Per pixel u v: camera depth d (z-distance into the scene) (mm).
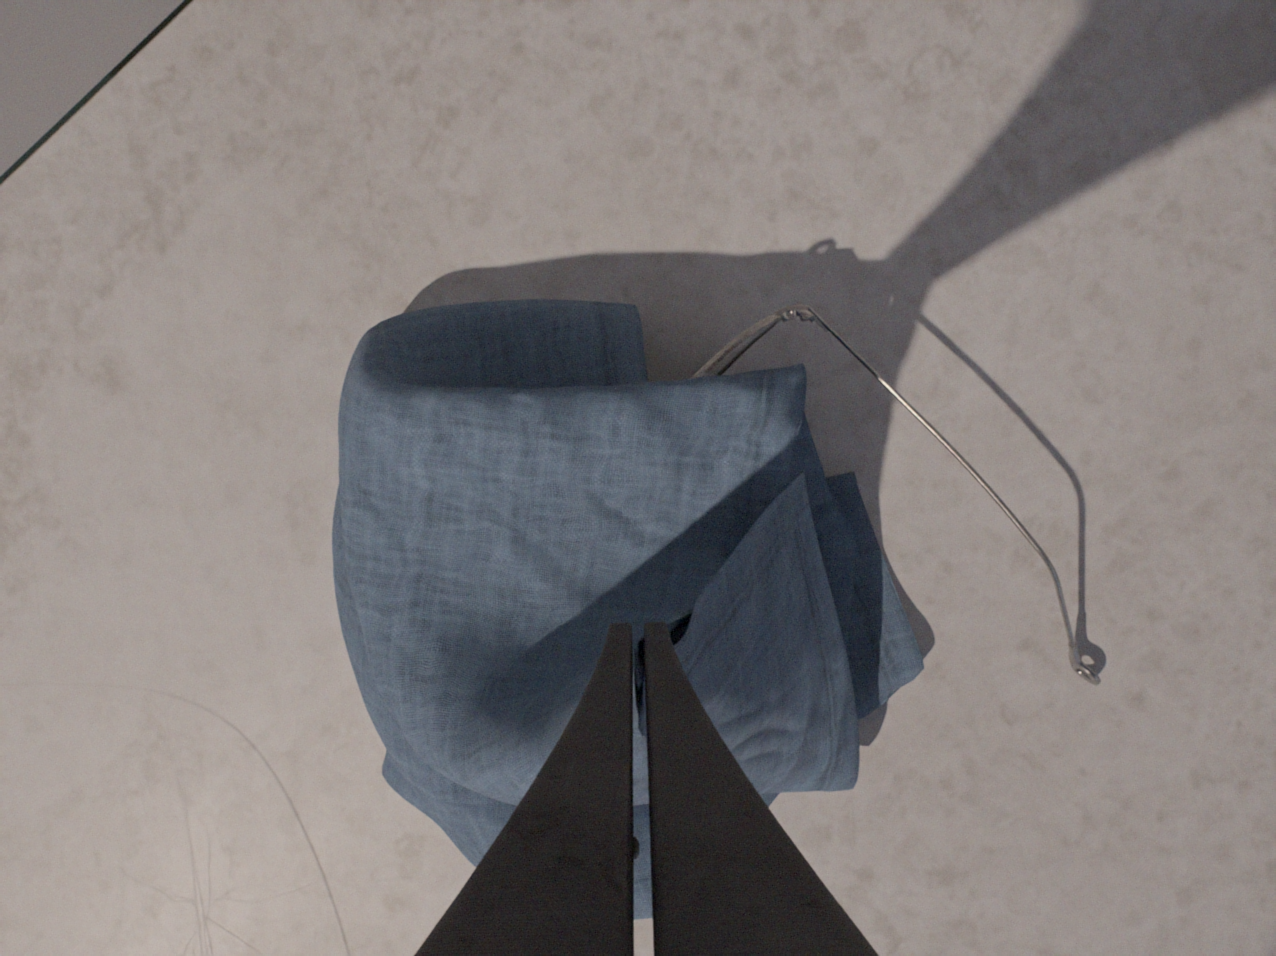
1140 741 252
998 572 251
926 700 254
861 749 255
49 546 261
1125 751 253
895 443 251
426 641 203
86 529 260
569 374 225
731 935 75
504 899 80
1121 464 249
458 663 199
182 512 259
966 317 248
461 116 250
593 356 223
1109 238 246
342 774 261
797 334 250
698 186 249
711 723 112
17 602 262
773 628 197
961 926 257
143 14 245
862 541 251
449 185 251
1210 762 252
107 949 267
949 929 257
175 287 256
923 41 245
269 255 254
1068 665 252
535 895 80
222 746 262
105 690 263
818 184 248
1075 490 250
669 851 86
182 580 260
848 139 247
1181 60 243
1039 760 254
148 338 257
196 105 253
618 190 250
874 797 256
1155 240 245
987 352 248
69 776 264
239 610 260
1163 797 253
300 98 252
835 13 245
